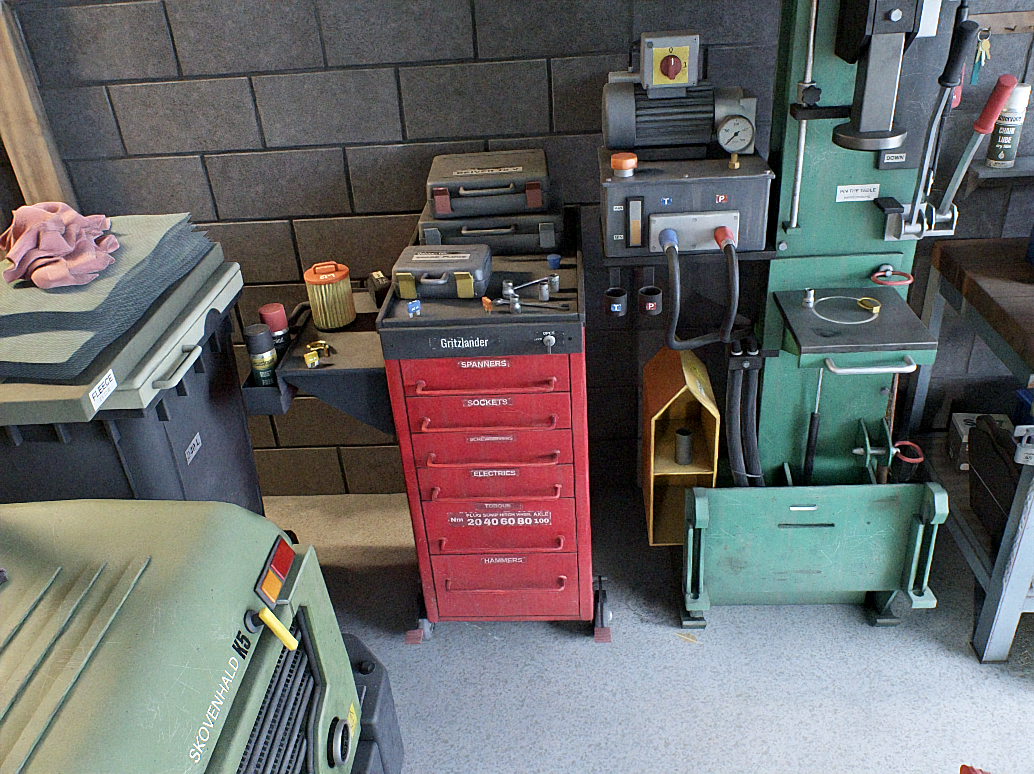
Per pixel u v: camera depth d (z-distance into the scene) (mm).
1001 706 2059
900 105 1675
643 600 2438
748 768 1962
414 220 2440
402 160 2354
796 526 2076
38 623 1040
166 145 2366
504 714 2135
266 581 1207
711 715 2092
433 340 1808
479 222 2074
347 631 2411
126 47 2238
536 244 2095
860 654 2222
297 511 2900
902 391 2646
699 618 2335
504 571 2149
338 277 2021
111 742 906
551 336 1787
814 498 2031
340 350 1994
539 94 2247
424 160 2351
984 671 2150
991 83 2177
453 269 1873
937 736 2001
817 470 2145
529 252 2108
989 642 2136
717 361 2624
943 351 2569
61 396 1475
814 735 2025
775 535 2084
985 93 2190
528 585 2169
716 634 2312
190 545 1160
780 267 1857
